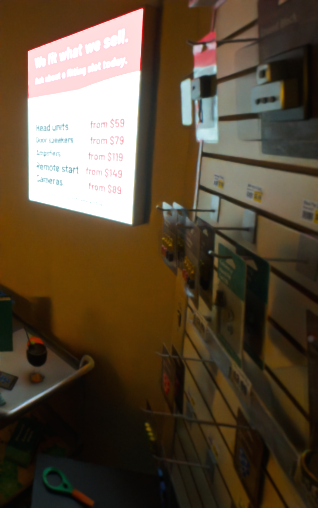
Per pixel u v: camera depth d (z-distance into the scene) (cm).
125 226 109.2
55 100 121.1
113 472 94.9
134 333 112.0
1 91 159.6
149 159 98.7
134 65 92.6
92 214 113.2
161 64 91.8
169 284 98.7
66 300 139.7
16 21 142.8
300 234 41.8
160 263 100.3
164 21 89.5
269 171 49.1
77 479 93.3
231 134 60.8
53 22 124.3
